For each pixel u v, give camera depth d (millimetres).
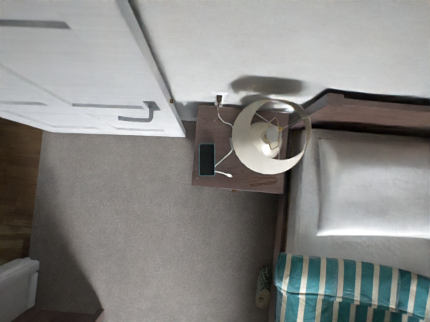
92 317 2088
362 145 1615
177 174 2269
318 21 781
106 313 2224
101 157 2274
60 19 617
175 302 2228
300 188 1735
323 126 1789
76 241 2247
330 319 1653
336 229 1602
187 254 2244
